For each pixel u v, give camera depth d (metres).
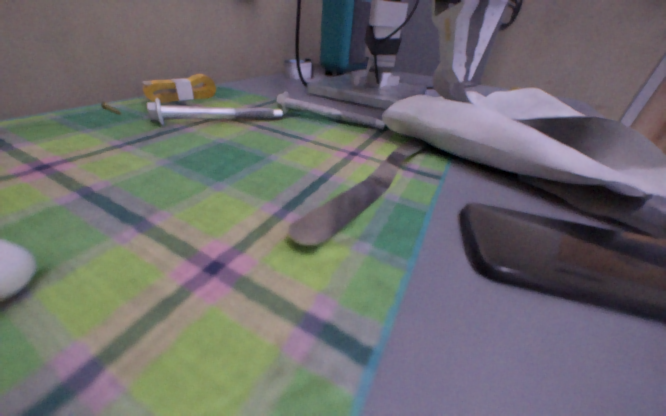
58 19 0.300
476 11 0.259
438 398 0.098
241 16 0.508
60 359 0.098
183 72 0.444
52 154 0.222
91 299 0.118
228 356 0.102
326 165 0.246
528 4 1.348
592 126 0.289
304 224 0.157
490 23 0.255
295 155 0.259
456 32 0.247
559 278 0.139
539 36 1.382
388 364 0.106
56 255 0.136
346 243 0.161
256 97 0.429
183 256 0.142
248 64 0.560
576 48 1.339
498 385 0.103
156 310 0.115
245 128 0.308
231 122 0.322
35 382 0.091
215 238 0.155
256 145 0.271
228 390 0.093
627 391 0.105
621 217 0.209
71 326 0.108
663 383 0.109
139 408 0.088
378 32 0.421
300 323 0.116
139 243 0.148
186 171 0.217
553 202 0.225
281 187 0.208
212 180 0.209
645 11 1.186
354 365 0.104
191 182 0.204
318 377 0.099
